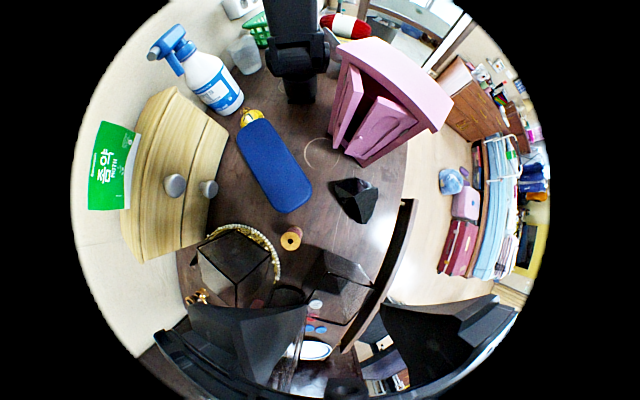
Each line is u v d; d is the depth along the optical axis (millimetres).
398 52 62
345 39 213
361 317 249
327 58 115
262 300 215
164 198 113
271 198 181
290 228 203
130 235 72
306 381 140
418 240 1008
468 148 1011
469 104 538
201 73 108
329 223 217
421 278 993
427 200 1015
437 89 61
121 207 59
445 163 1018
